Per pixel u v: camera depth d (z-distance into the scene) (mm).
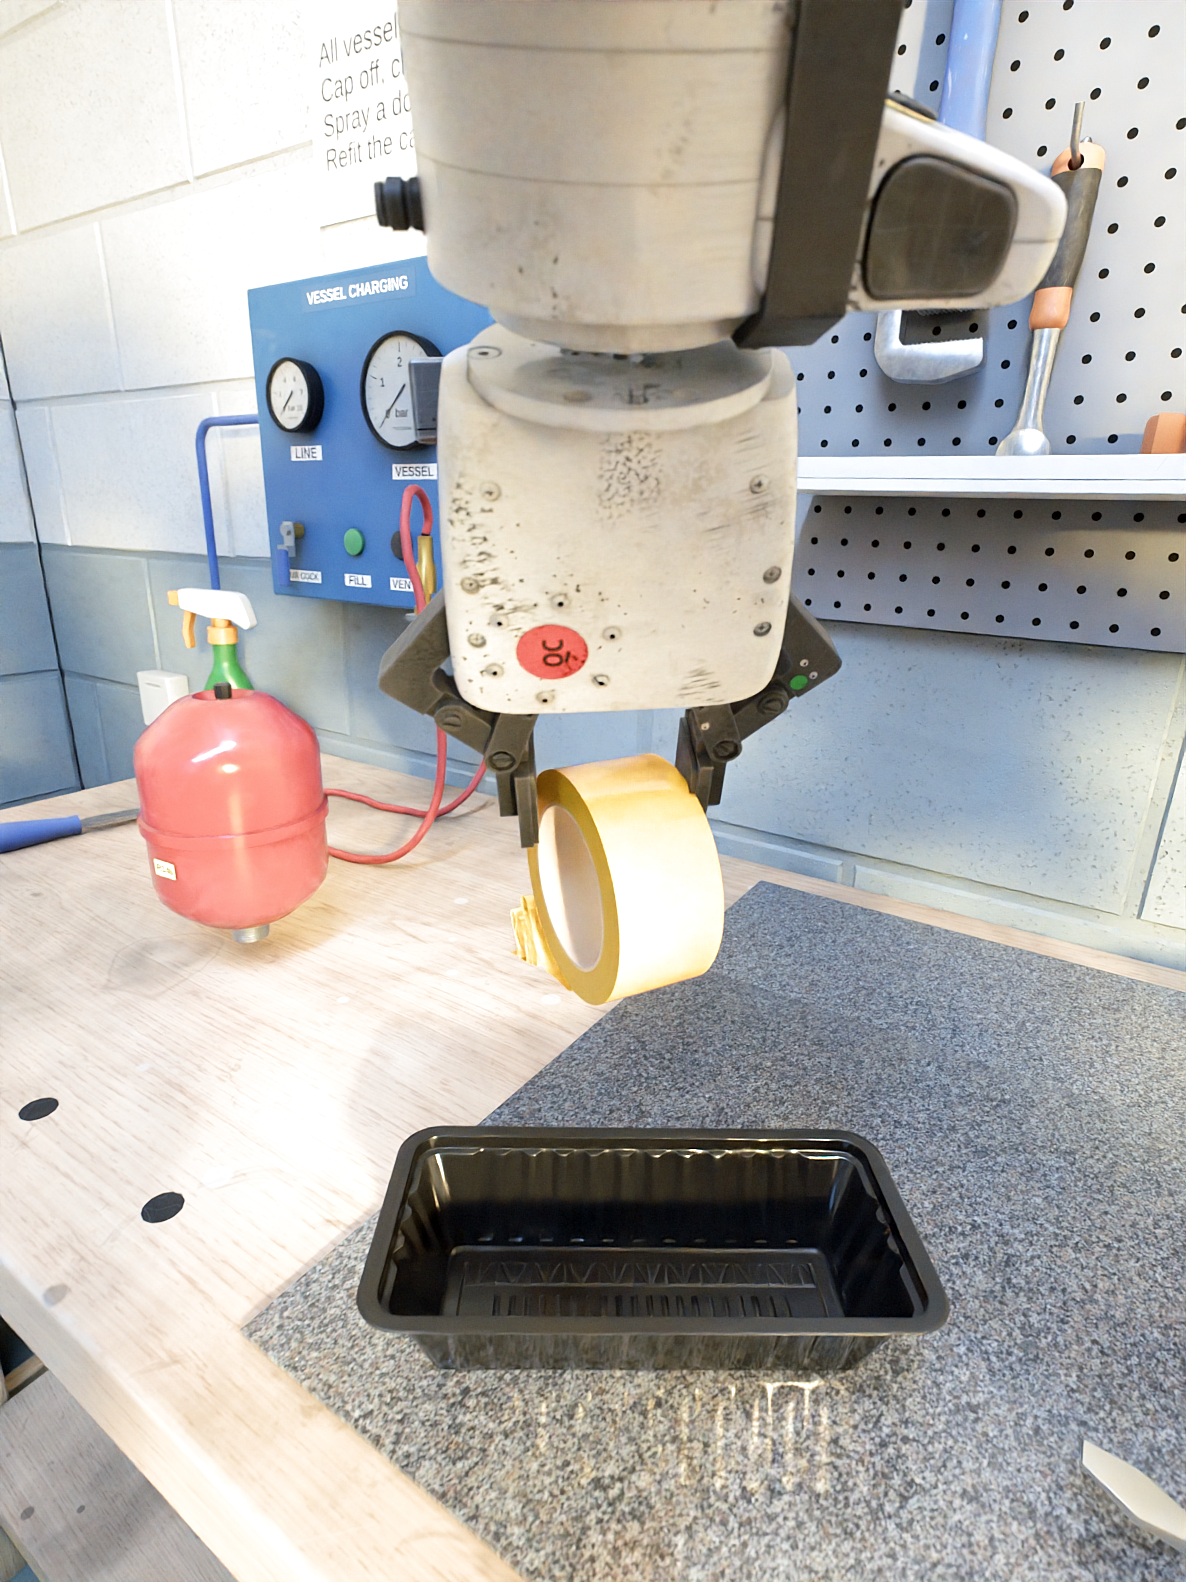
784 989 584
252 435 1066
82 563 1373
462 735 278
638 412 176
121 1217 383
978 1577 260
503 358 196
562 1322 283
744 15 128
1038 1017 558
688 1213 370
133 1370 316
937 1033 538
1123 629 586
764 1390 313
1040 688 646
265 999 557
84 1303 342
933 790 712
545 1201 370
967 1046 525
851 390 643
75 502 1338
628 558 215
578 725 900
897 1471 288
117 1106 454
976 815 698
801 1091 479
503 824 886
